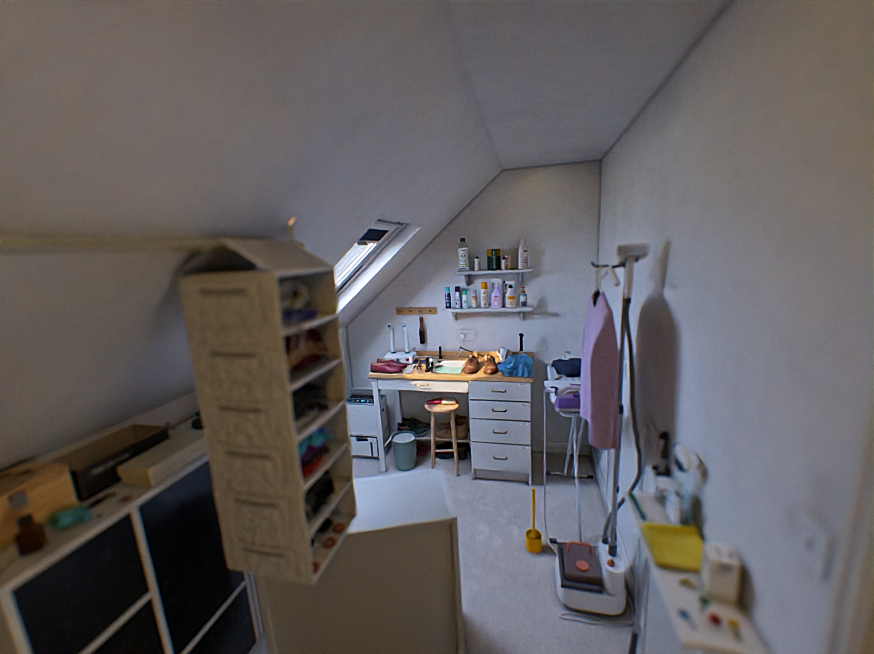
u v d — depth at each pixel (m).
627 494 1.361
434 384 2.852
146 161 0.696
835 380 0.646
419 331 3.307
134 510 1.232
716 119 1.053
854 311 0.607
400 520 1.440
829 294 0.658
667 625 1.194
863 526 0.578
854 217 0.607
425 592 1.509
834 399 0.648
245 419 1.052
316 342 1.231
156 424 1.725
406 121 1.261
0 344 0.795
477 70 1.279
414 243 2.787
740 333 0.937
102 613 1.140
